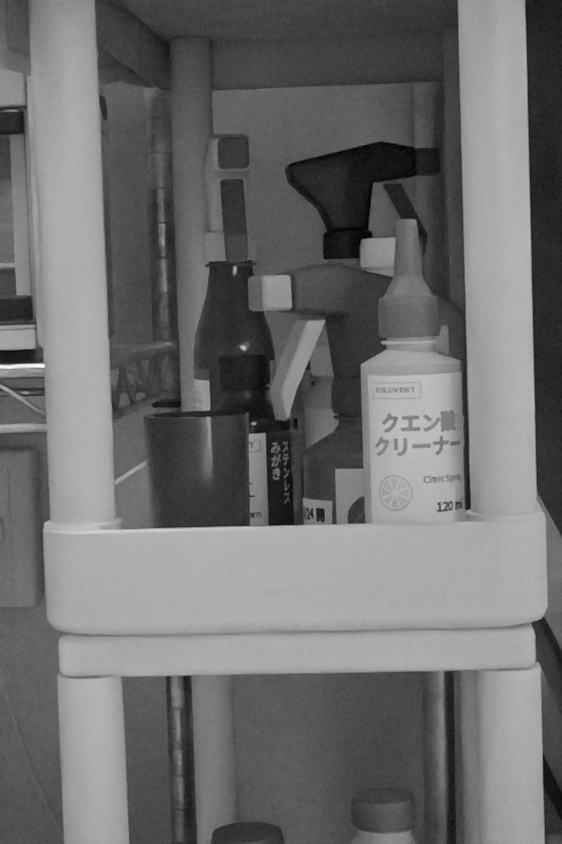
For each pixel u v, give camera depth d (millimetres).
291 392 835
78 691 778
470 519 766
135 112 1421
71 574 769
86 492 772
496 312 753
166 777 1459
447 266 1300
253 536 762
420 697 1440
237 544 762
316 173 1098
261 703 1449
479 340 758
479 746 776
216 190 1021
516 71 749
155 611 767
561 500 1002
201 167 1192
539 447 1183
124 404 1438
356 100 1408
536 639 1237
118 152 1424
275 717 1449
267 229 1420
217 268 1029
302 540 760
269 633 772
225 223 994
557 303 992
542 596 766
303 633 771
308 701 1446
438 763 1336
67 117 760
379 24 1163
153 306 1372
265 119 1414
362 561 759
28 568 1424
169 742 1398
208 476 835
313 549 760
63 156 761
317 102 1410
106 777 782
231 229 993
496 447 758
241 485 846
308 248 1419
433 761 1337
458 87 1176
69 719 781
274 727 1450
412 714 1441
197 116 1189
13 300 1077
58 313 767
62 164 761
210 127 1196
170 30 1159
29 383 1442
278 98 1412
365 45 1217
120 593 767
